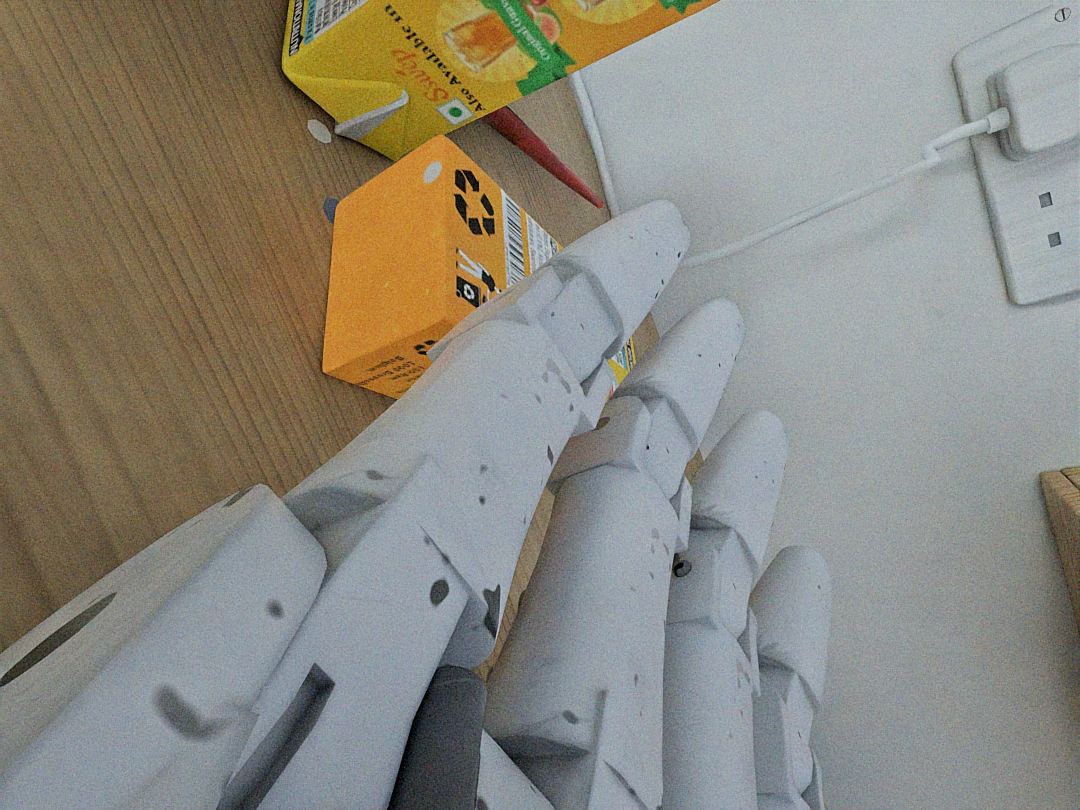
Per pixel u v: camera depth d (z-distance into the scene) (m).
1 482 0.076
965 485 0.350
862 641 0.413
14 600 0.074
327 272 0.136
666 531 0.055
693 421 0.070
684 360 0.074
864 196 0.296
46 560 0.077
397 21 0.122
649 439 0.063
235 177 0.120
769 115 0.332
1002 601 0.363
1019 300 0.303
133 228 0.099
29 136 0.089
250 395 0.110
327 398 0.126
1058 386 0.314
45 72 0.093
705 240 0.370
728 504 0.074
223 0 0.130
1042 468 0.330
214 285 0.110
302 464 0.116
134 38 0.109
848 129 0.318
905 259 0.326
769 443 0.085
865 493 0.378
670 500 0.065
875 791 0.449
